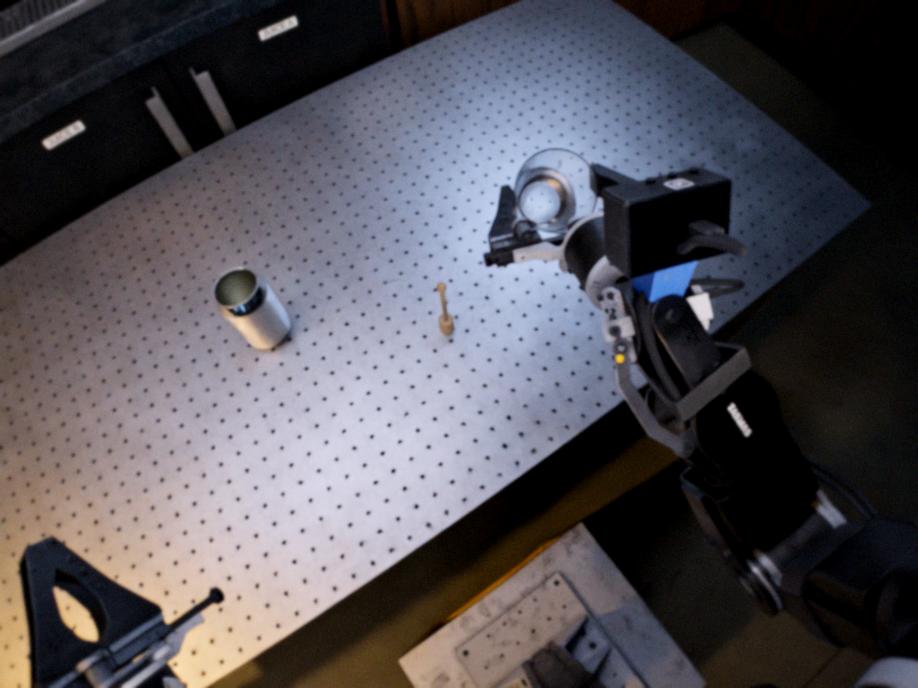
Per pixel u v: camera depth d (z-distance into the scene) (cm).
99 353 69.9
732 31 207.9
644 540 126.8
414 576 125.2
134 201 81.2
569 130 84.0
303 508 60.6
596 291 38.4
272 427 64.8
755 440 32.3
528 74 90.4
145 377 68.2
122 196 81.8
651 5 168.5
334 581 57.2
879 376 141.9
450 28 133.3
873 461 131.9
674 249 28.9
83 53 75.1
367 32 99.5
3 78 74.3
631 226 27.7
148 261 76.6
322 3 89.4
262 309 61.5
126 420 65.7
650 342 31.4
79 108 78.4
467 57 92.4
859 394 139.9
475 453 62.8
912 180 172.5
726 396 32.1
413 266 73.9
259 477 62.3
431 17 127.3
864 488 129.1
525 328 69.4
